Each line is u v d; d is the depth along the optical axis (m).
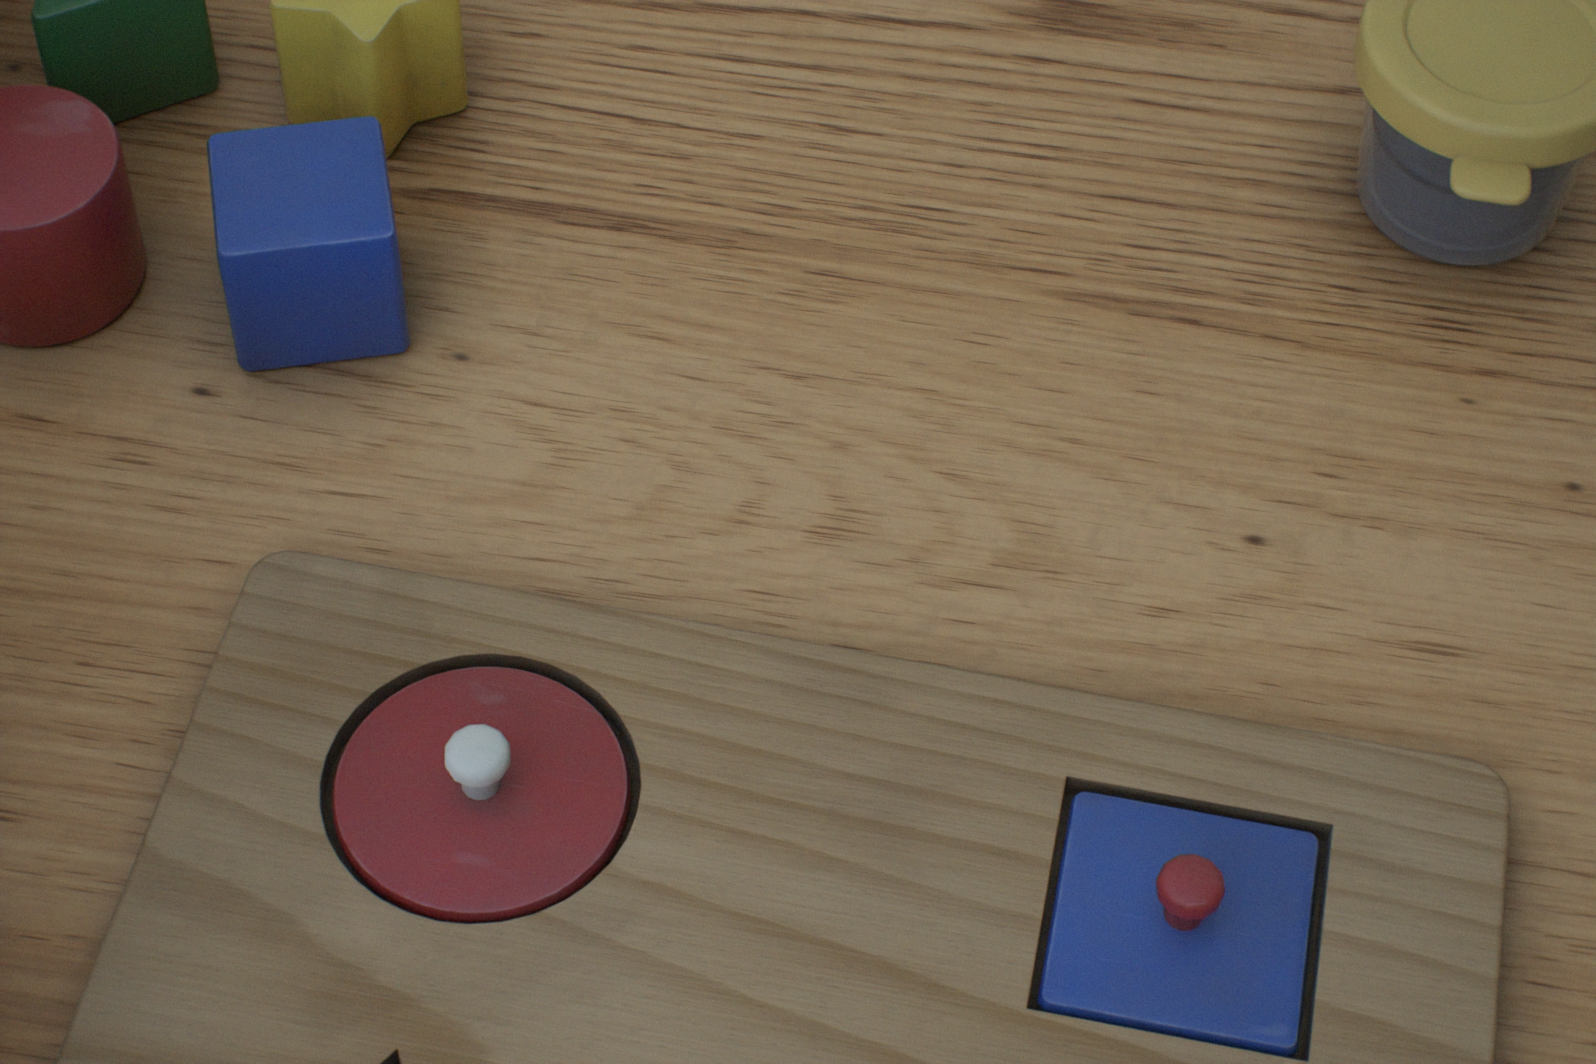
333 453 0.585
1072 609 0.566
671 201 0.629
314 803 0.523
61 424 0.587
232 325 0.585
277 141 0.587
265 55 0.653
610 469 0.584
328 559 0.556
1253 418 0.597
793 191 0.632
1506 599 0.570
